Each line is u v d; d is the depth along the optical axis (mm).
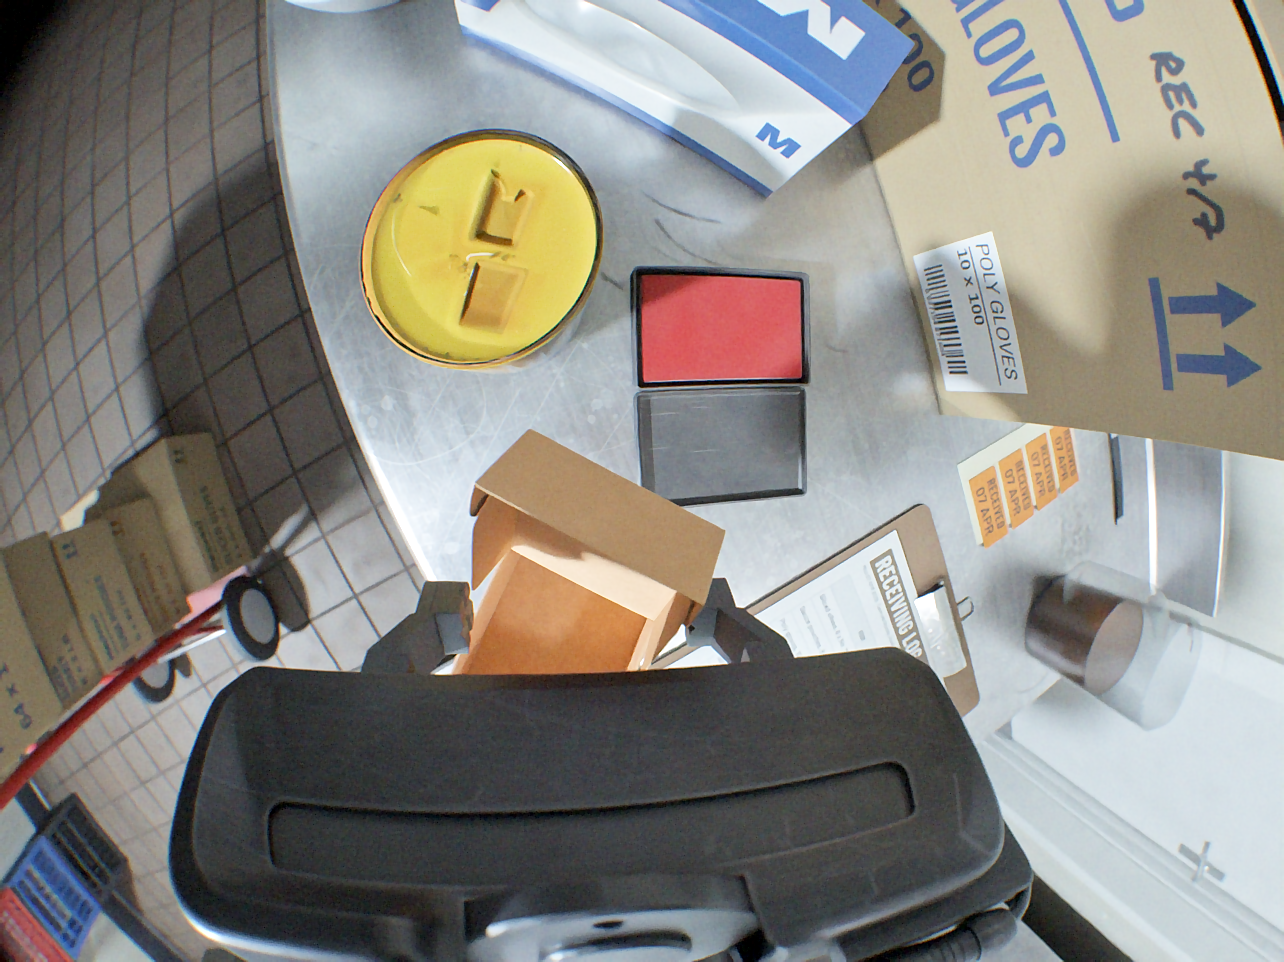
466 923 64
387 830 74
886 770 117
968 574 435
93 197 368
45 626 230
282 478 840
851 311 343
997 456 418
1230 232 142
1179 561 524
